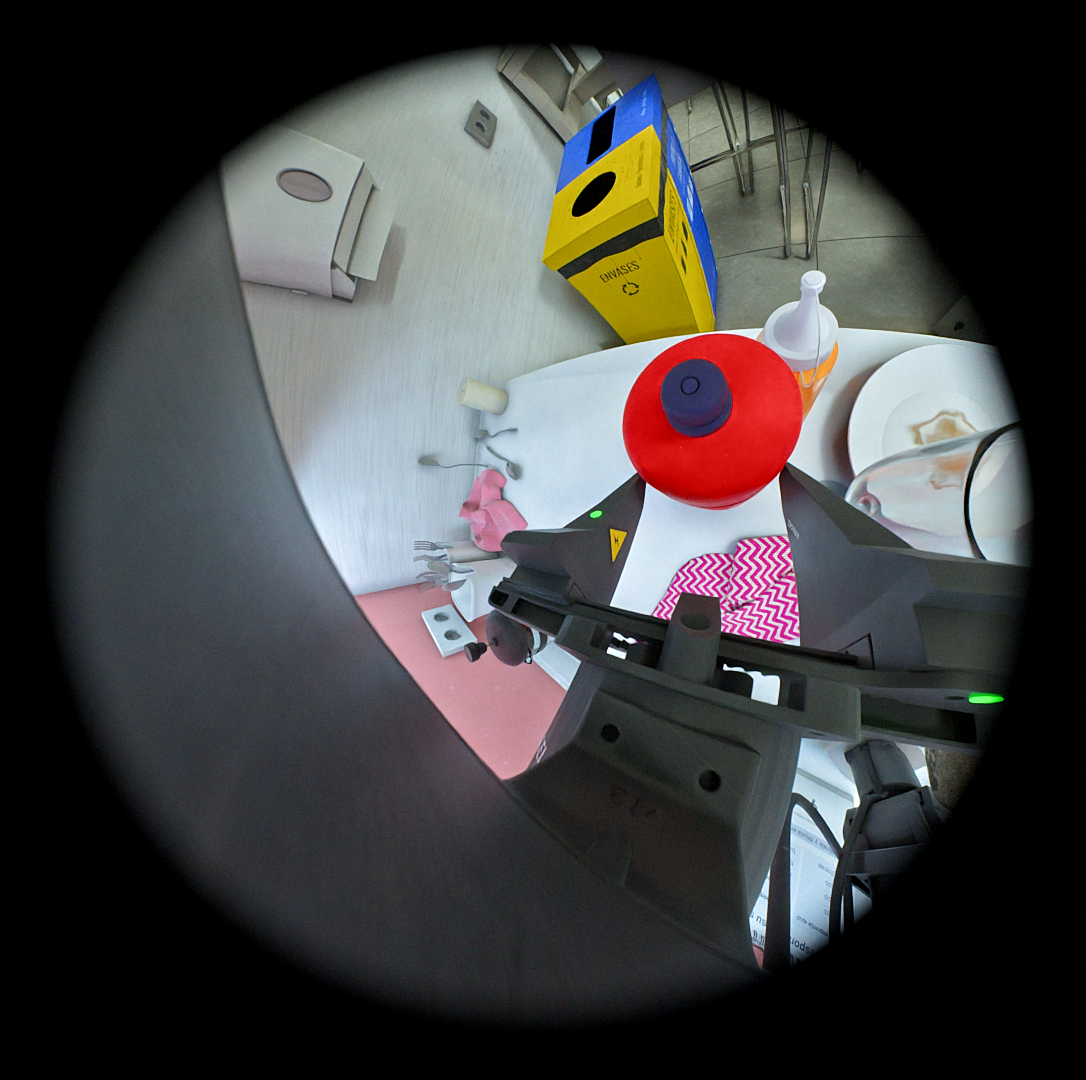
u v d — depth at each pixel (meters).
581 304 0.666
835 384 0.111
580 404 0.353
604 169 0.202
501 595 0.108
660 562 0.290
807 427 0.141
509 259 0.435
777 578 0.179
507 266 0.444
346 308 0.281
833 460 0.129
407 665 0.361
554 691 0.368
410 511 0.561
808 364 0.065
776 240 0.344
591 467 0.357
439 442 0.551
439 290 0.379
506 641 0.256
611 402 0.310
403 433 0.479
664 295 0.439
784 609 0.174
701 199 0.443
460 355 0.491
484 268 0.412
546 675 0.403
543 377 0.407
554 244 0.359
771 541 0.182
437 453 0.558
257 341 0.201
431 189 0.226
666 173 0.182
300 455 0.338
